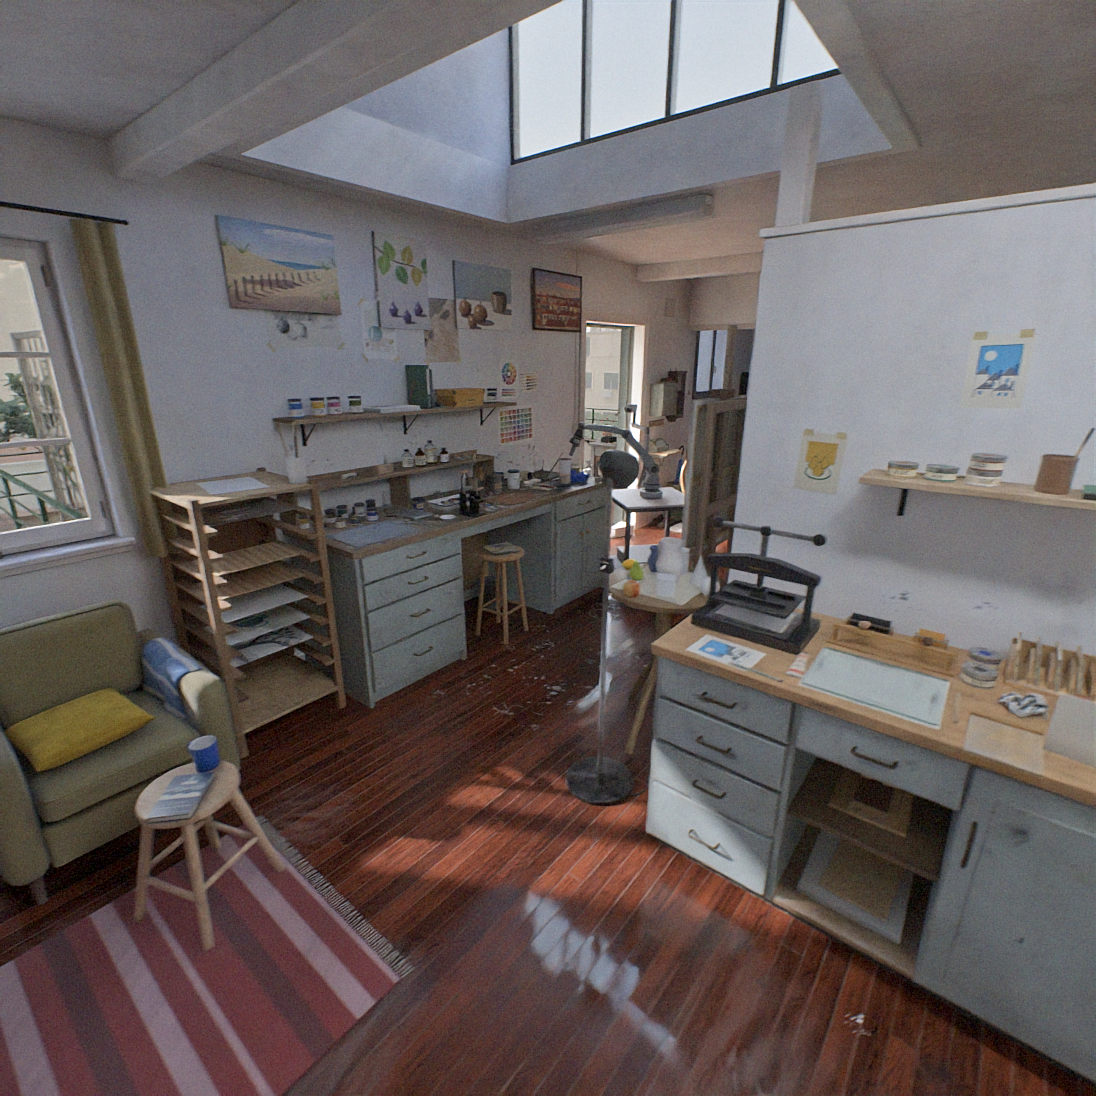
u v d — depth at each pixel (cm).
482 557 366.6
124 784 204.2
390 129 294.8
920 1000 168.7
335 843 223.6
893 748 153.0
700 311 633.9
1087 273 153.5
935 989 161.6
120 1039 158.5
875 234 180.6
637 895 201.9
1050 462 157.3
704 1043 158.1
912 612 199.8
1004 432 172.3
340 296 323.9
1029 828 137.2
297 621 290.6
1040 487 160.3
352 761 269.3
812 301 196.2
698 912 195.6
